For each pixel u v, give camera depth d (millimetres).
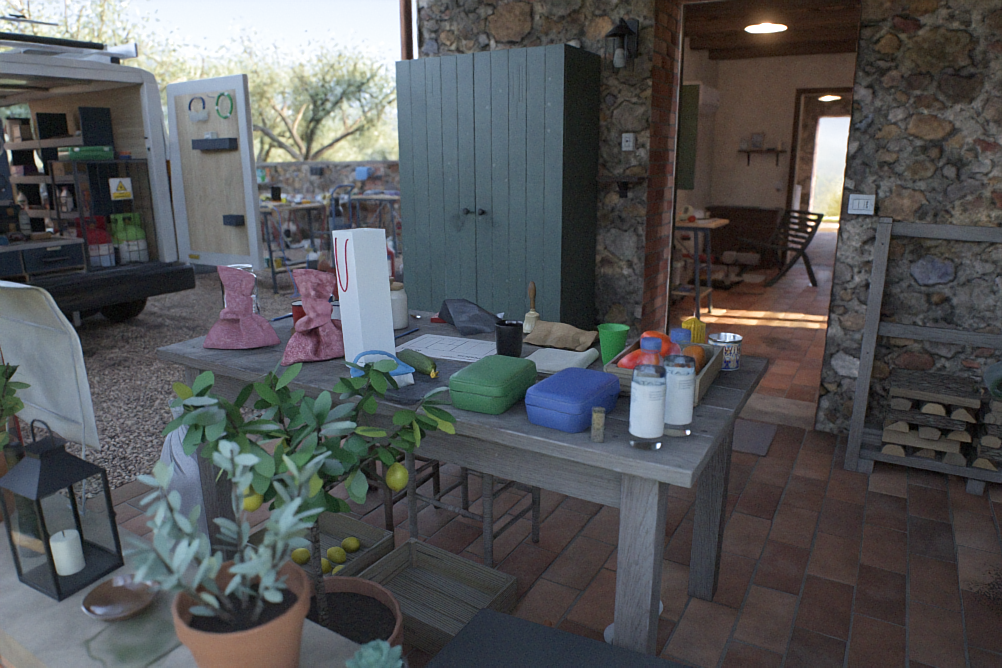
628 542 1305
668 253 3795
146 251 4960
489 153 3284
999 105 2536
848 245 2950
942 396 2569
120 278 4550
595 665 1254
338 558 2120
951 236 2691
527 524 2400
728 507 2503
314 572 1387
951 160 2675
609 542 2282
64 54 4613
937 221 2746
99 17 11410
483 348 1923
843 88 7316
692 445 1267
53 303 1276
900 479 2692
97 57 4849
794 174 7845
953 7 2546
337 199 6642
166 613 1090
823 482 2682
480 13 3614
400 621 1436
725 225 8039
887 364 2977
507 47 3581
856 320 2997
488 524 1996
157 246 4946
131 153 4969
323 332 1803
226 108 4320
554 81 3024
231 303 1893
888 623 1843
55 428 1482
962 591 1969
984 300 2723
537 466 1409
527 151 3176
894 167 2789
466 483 2412
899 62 2688
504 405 1429
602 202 3514
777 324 5277
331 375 1695
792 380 3946
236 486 936
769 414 3413
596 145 3399
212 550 2122
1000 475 2507
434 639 1718
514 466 1440
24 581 1153
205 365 1836
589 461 1262
